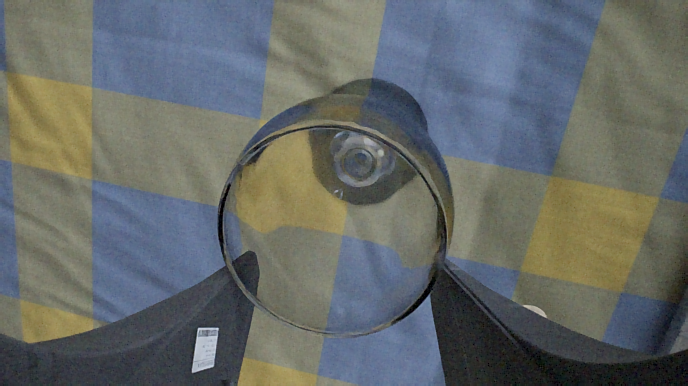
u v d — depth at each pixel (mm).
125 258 269
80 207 264
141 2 225
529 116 214
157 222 259
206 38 225
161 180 251
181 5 223
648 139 209
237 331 127
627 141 210
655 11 193
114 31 231
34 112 251
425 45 212
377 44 214
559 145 215
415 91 218
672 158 209
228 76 229
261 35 221
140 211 259
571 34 201
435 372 260
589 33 200
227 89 231
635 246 223
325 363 270
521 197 225
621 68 202
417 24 209
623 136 210
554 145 216
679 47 196
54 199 265
